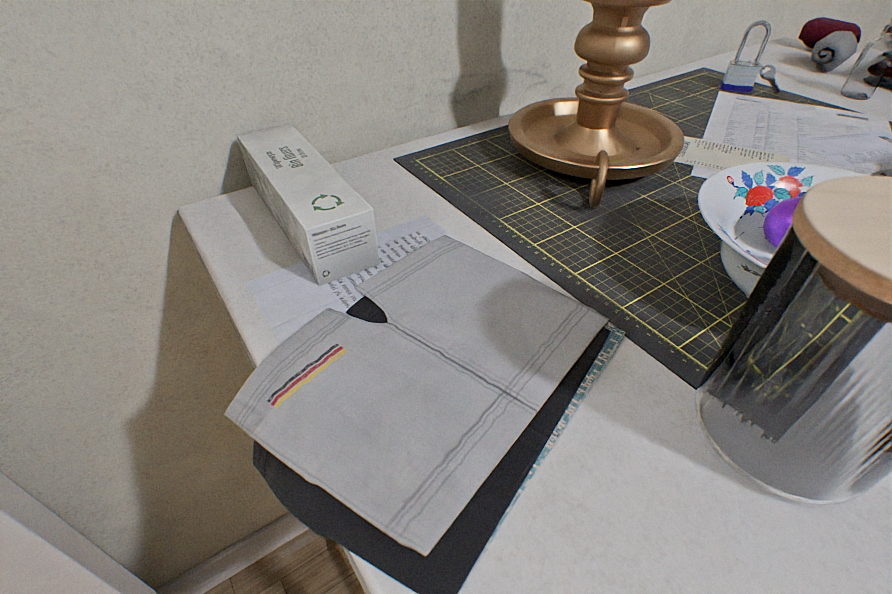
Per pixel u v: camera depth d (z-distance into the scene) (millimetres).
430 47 553
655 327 349
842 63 823
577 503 255
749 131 605
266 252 420
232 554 885
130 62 405
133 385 581
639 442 282
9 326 466
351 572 934
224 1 418
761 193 397
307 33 471
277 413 291
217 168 494
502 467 266
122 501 676
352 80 523
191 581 860
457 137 597
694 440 283
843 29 818
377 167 538
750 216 402
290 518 929
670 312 361
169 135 452
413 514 244
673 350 333
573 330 341
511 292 371
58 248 453
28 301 464
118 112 420
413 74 560
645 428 289
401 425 283
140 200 470
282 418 288
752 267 329
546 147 532
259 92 476
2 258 432
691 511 252
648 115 560
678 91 713
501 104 662
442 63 574
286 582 921
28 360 495
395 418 286
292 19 456
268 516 904
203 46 428
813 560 234
